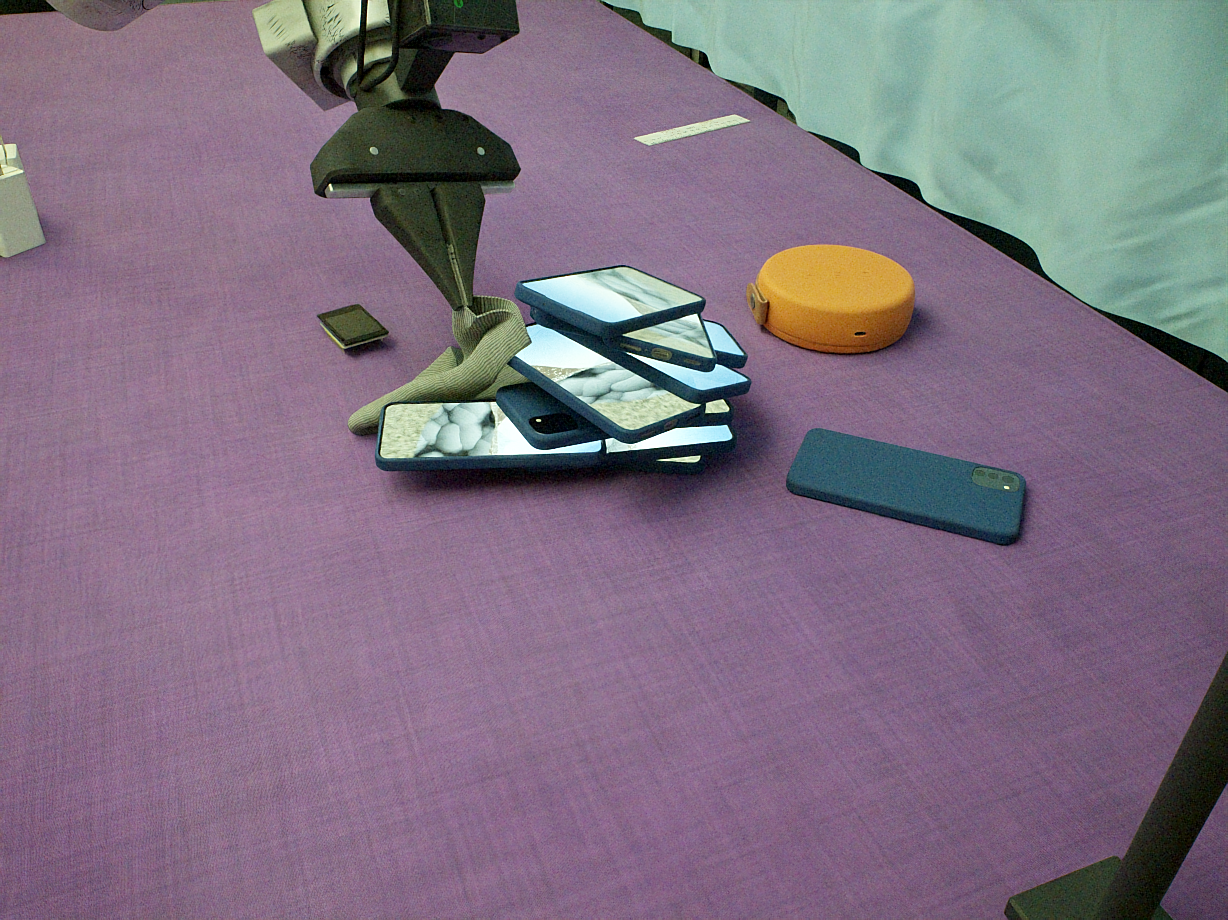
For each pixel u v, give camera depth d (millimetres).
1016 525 664
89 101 1338
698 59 2759
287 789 506
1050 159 984
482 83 1432
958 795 510
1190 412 793
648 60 1538
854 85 1223
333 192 679
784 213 1087
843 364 841
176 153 1195
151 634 587
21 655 572
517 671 570
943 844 488
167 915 453
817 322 836
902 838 490
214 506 680
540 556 646
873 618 608
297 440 742
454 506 685
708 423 682
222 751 523
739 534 667
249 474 708
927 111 1120
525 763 521
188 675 563
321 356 836
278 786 507
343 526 666
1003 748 534
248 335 861
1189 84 807
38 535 654
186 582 622
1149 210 865
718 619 605
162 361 825
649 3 1682
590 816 497
